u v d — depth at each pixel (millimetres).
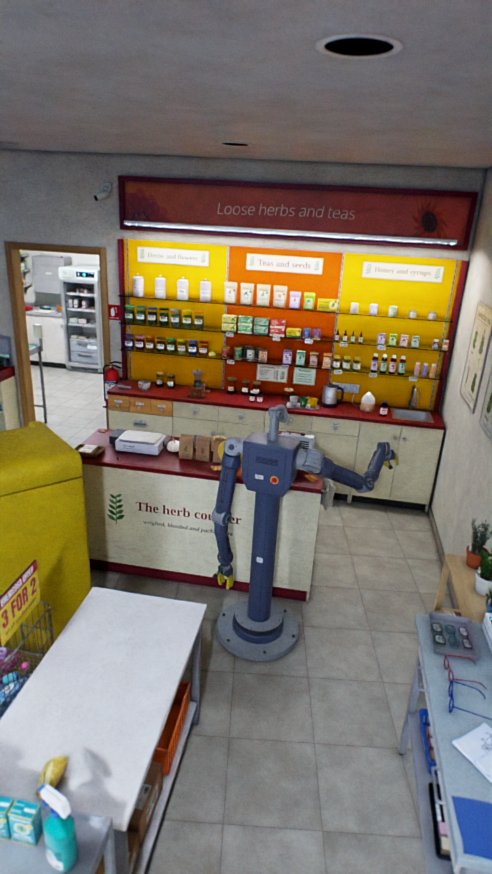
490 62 1605
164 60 1778
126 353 5671
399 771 2796
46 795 1434
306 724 3028
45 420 6960
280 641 3543
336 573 4330
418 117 2504
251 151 4249
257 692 3214
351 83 1944
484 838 1666
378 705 3170
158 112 2748
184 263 5241
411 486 5213
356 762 2830
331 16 1308
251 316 5320
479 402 3986
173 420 5398
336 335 5068
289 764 2802
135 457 3943
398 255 4916
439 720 2056
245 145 3863
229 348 5324
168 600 2765
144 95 2350
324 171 4776
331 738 2954
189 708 2883
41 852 1535
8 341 5892
